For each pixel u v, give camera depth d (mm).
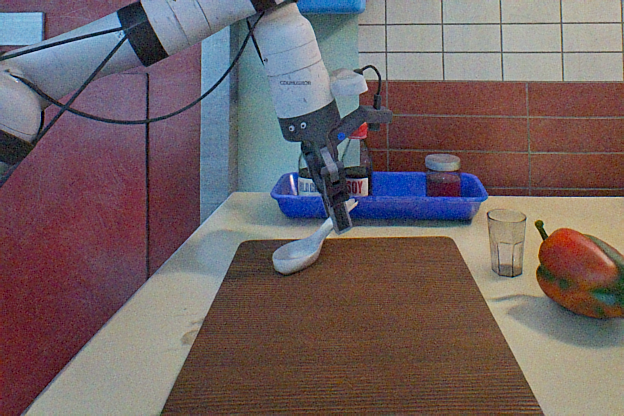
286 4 640
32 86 486
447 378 390
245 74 914
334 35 902
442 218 713
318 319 475
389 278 552
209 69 869
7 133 447
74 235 888
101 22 534
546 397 375
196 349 429
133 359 421
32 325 887
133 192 881
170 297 520
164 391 385
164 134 887
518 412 357
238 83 914
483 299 505
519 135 864
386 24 894
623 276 448
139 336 452
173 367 411
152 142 888
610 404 374
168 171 883
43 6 919
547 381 391
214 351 426
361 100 892
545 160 858
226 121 862
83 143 894
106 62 502
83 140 894
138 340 446
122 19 523
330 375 395
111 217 883
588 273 454
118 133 888
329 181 571
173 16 533
